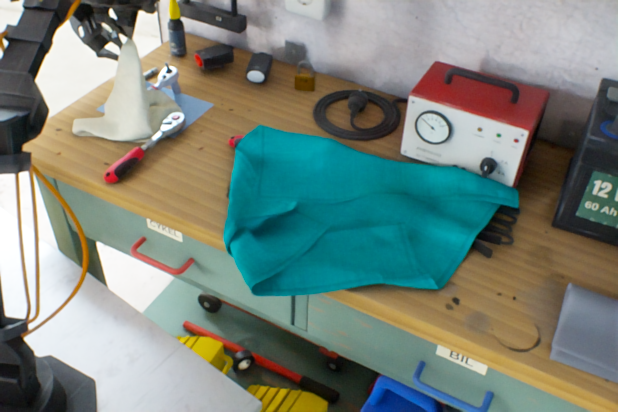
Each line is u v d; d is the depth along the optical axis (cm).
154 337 99.8
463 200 101.2
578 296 86.4
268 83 128.8
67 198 115.5
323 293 92.0
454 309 87.1
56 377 87.6
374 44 123.5
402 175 106.6
